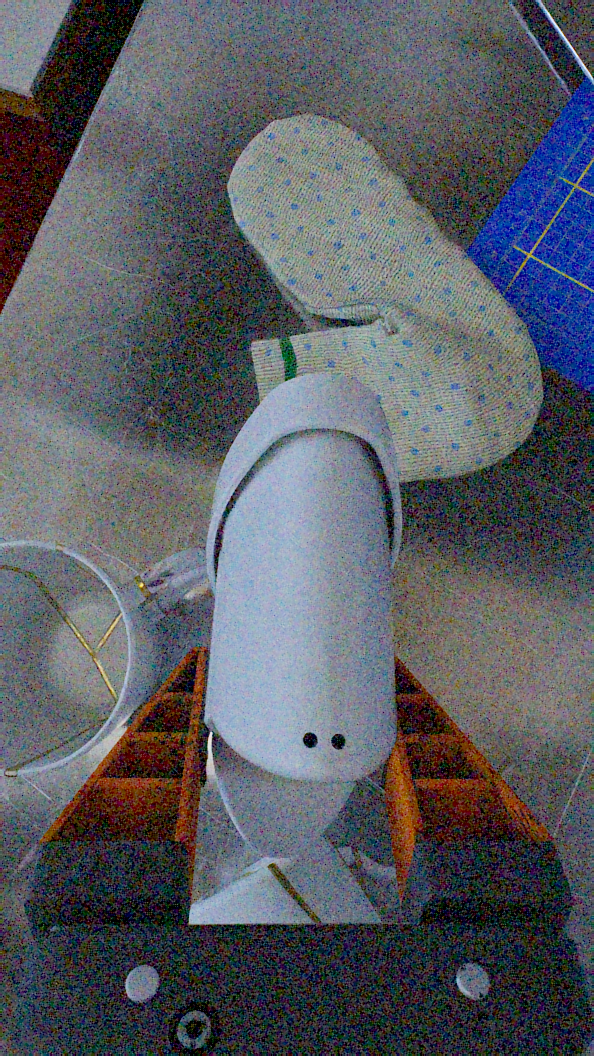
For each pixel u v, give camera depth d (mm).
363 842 348
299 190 403
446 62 424
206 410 391
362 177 402
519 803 160
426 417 373
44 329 403
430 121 417
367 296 390
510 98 418
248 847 350
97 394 395
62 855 145
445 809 168
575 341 388
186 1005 120
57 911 140
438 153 413
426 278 389
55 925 142
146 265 407
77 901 139
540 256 397
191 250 408
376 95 422
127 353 398
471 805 167
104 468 387
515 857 148
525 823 158
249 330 398
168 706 186
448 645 363
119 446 389
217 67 429
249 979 124
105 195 416
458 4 431
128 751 174
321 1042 117
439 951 129
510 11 429
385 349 359
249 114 423
